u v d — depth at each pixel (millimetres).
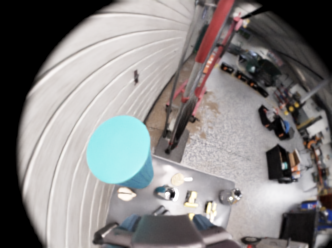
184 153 1063
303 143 3361
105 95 311
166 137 996
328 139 2293
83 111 223
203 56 203
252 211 1032
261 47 4071
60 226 116
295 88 3695
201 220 100
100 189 462
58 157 149
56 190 136
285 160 1235
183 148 1013
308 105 2869
